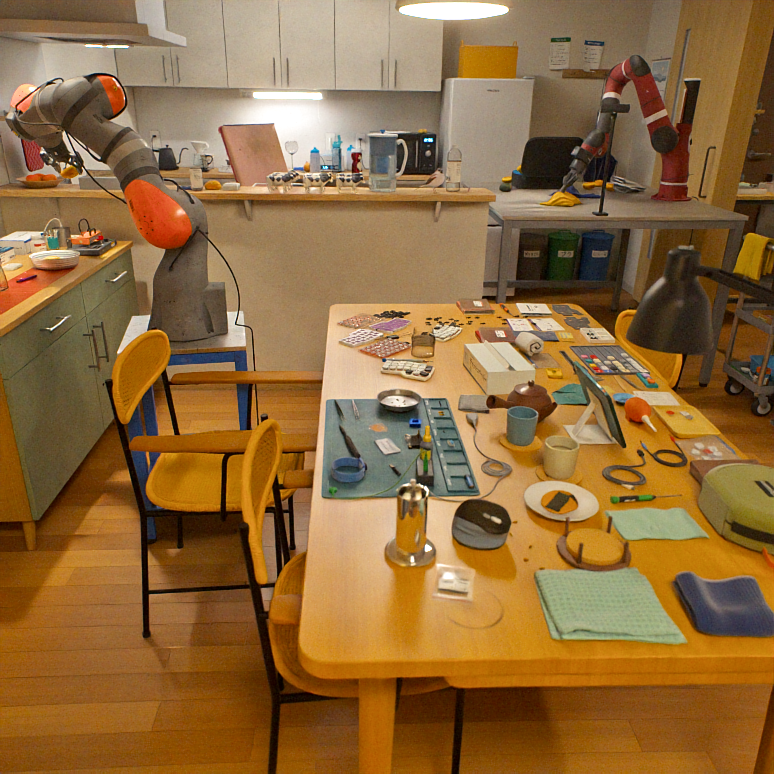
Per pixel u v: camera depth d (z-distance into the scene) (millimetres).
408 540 1083
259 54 4751
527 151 4071
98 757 1590
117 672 1818
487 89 4591
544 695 1764
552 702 1744
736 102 3910
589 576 1060
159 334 2012
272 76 4807
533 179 4218
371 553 1121
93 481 2702
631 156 5389
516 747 1623
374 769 1105
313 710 1711
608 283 4848
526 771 1567
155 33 3019
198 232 2122
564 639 948
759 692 1788
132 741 1628
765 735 1168
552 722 1689
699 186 4257
